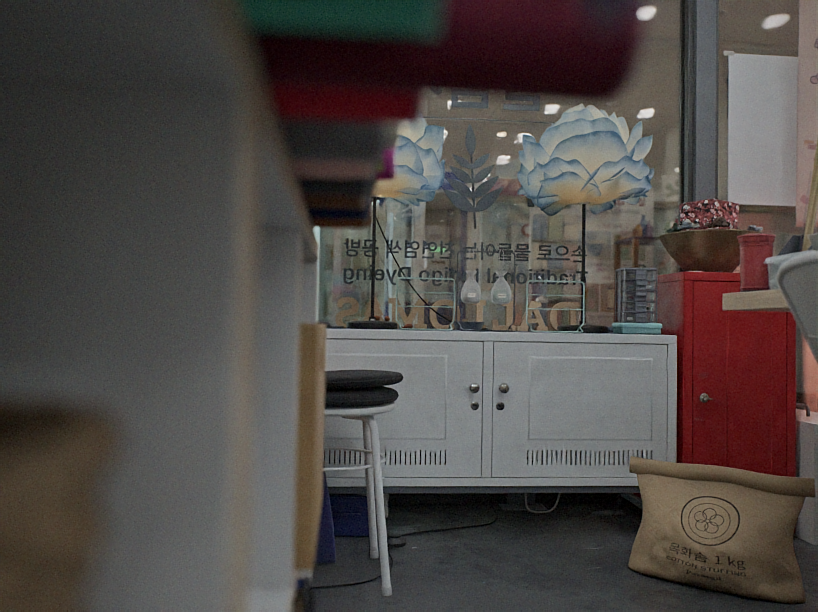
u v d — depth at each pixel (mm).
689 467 1891
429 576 1817
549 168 2257
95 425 191
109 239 270
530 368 2143
